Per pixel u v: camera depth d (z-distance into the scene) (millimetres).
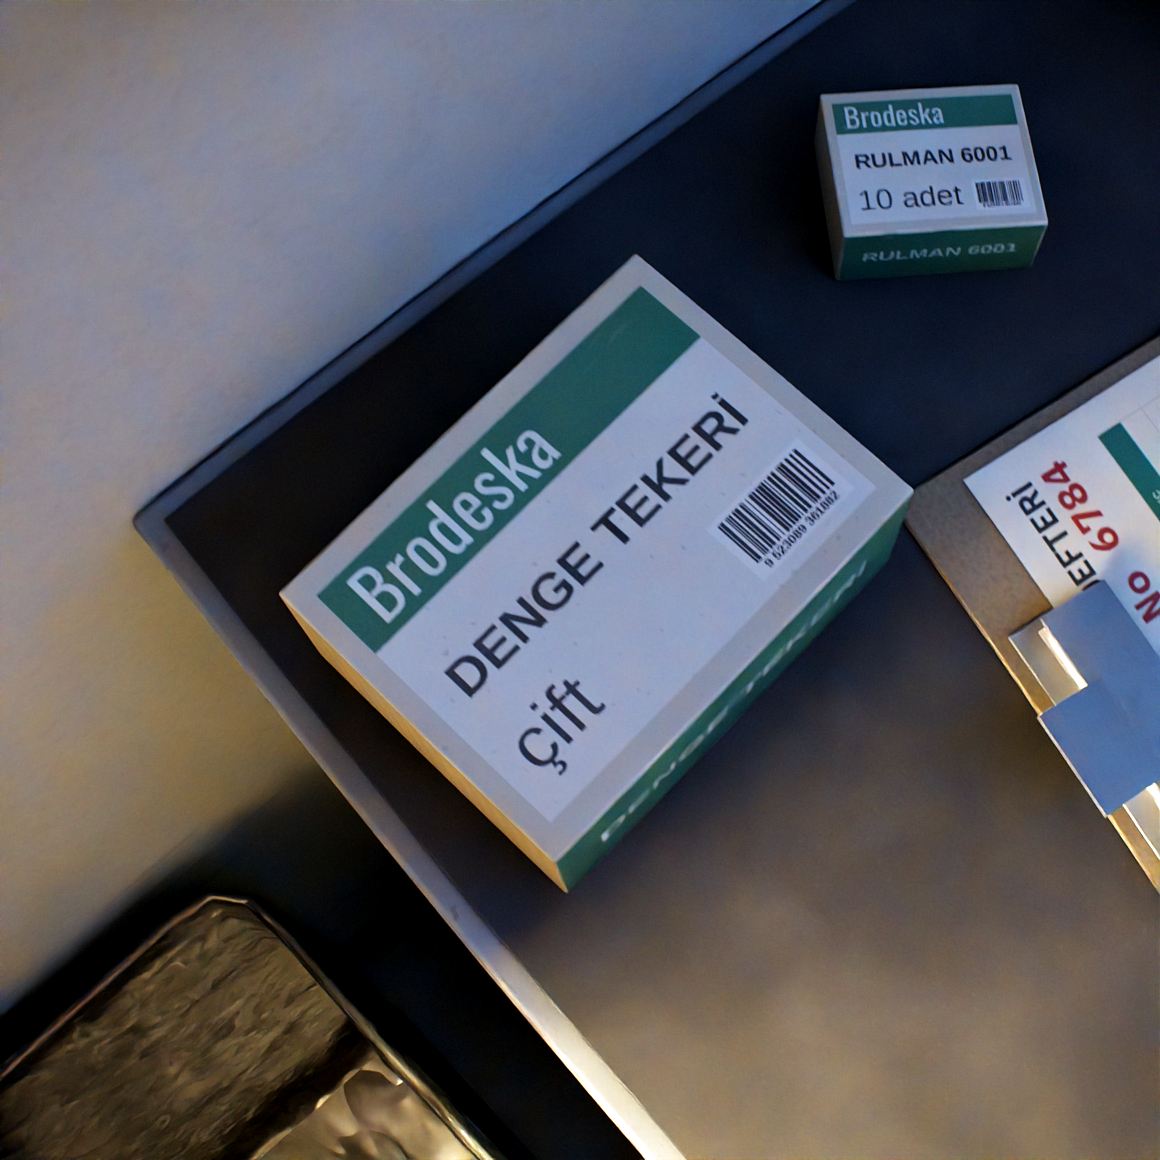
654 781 558
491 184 636
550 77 604
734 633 541
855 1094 564
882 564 614
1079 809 590
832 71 680
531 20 565
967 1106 561
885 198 623
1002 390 637
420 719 537
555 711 536
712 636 541
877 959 578
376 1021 963
